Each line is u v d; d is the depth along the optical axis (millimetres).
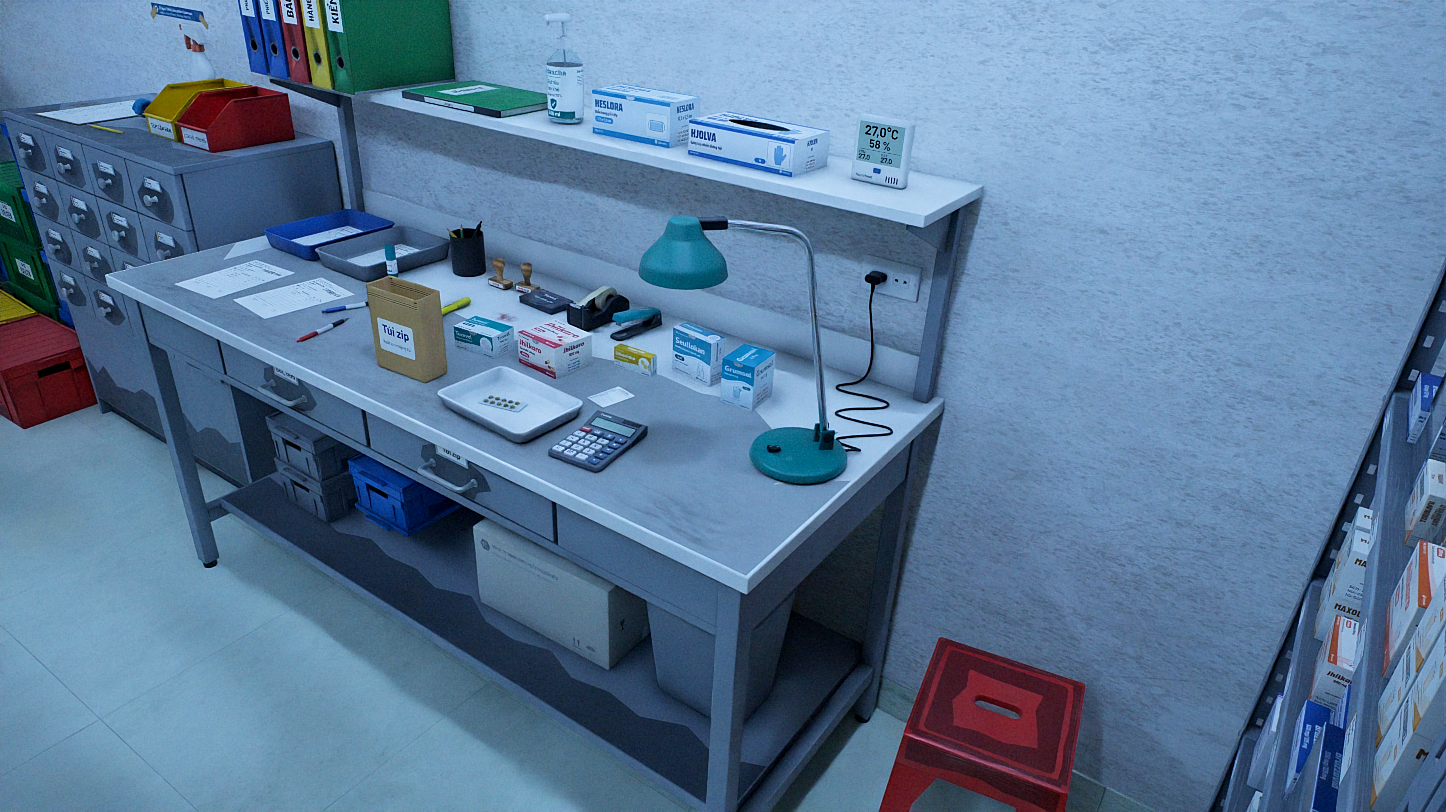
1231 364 1501
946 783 2046
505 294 2180
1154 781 1870
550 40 2065
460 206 2444
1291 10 1290
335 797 1941
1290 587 1577
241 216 2492
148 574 2533
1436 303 1213
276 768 1998
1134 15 1400
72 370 3224
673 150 1731
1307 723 1089
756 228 1360
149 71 3096
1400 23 1228
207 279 2172
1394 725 667
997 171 1604
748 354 1735
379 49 2065
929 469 1906
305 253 2295
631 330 2016
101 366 3116
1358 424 1428
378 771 2004
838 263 1851
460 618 2147
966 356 1765
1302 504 1517
